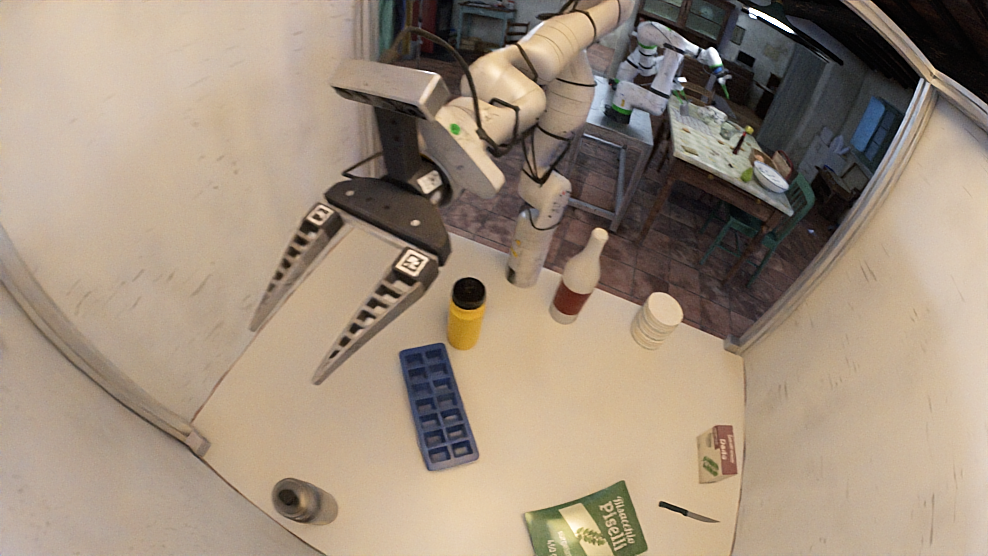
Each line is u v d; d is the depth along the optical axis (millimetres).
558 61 398
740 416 754
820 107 3444
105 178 289
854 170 3047
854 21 1192
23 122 116
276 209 693
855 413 377
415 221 282
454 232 2178
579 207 2323
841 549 242
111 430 241
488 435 690
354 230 1023
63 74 152
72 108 191
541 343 851
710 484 634
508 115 353
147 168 358
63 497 71
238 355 706
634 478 647
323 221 294
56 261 233
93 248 298
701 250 2412
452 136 264
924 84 215
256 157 580
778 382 670
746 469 642
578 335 878
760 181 1651
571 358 832
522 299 932
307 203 789
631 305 963
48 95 142
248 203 610
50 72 129
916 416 222
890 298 365
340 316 828
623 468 662
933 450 155
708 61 1884
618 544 519
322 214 298
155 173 377
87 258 290
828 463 394
